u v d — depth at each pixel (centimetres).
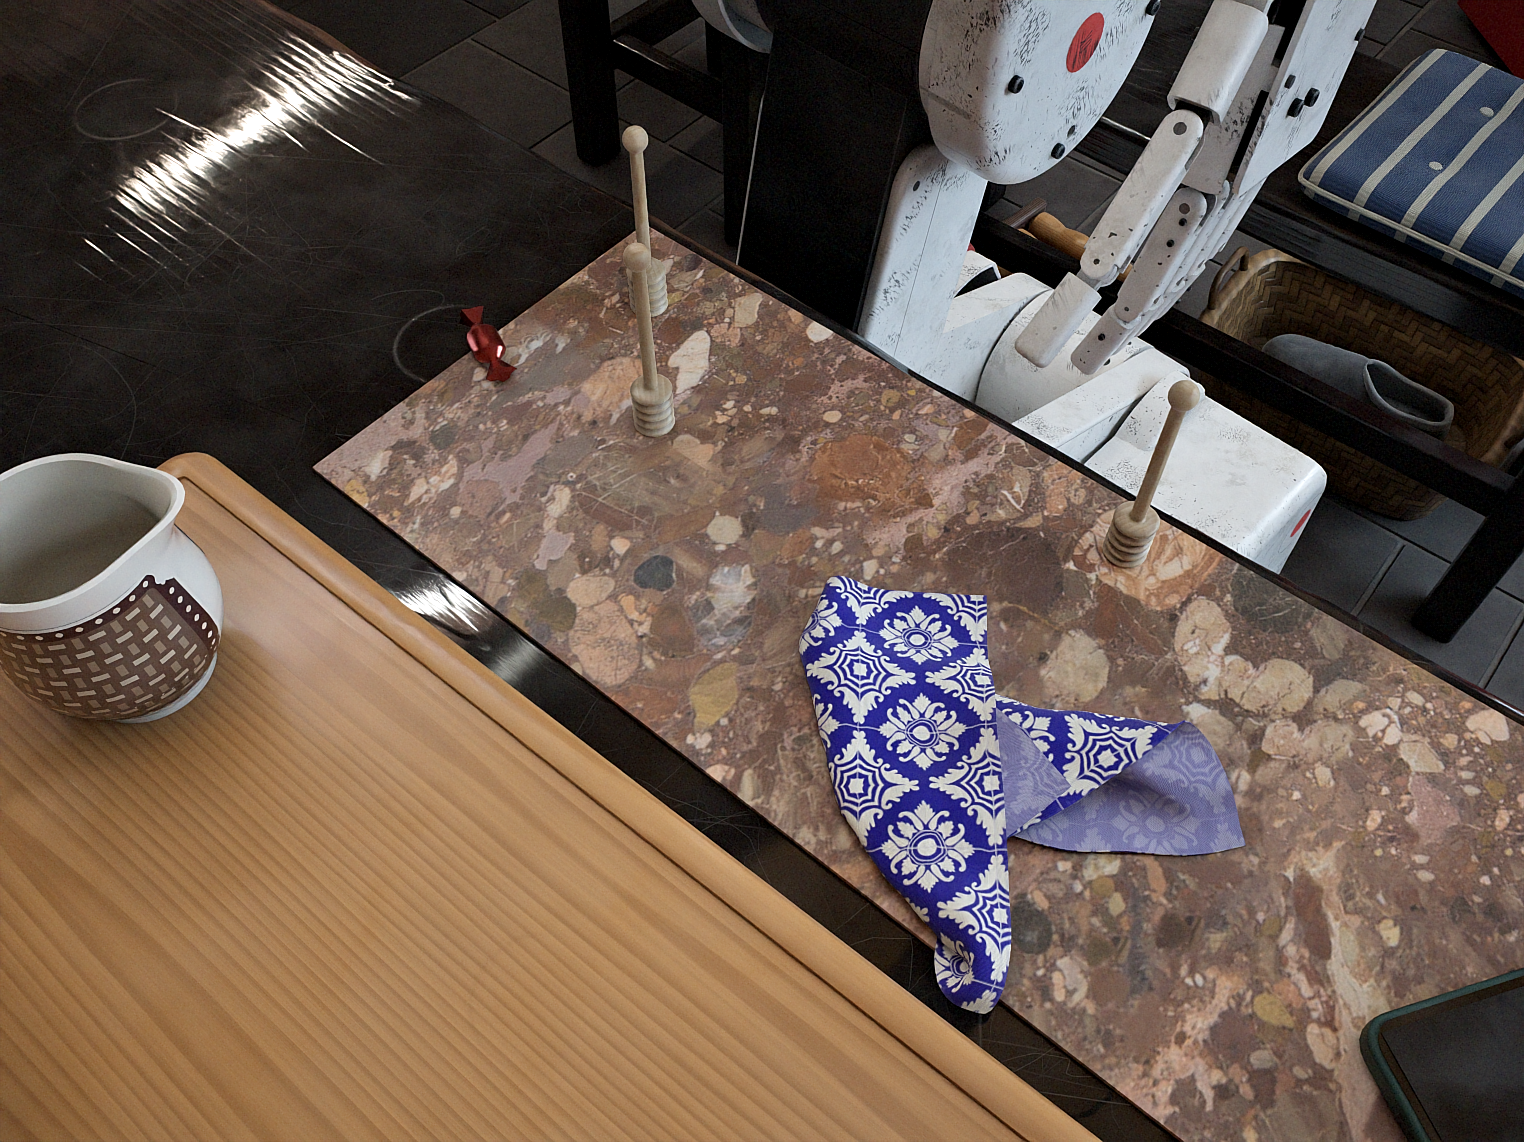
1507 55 206.6
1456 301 113.8
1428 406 160.8
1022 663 55.2
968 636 55.9
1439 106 120.8
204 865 43.4
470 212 73.5
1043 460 62.0
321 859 43.5
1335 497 156.3
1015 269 158.7
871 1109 38.7
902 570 58.1
